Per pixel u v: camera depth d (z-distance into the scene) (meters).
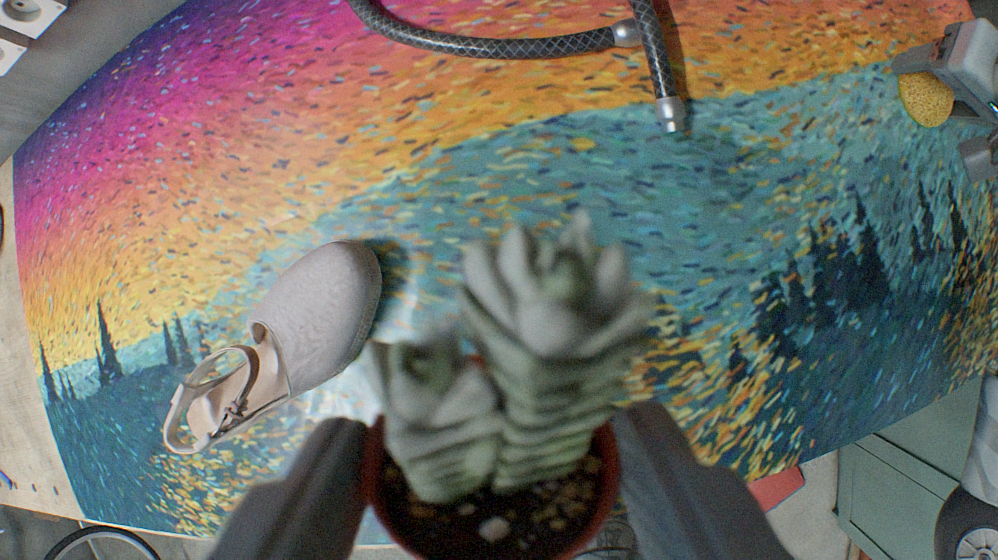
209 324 0.347
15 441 0.407
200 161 0.340
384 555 1.314
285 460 0.348
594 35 0.290
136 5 0.300
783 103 0.301
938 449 0.656
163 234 0.347
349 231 0.332
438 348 0.056
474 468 0.072
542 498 0.083
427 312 0.330
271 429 0.348
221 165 0.338
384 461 0.088
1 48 0.208
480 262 0.055
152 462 0.367
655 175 0.313
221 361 0.348
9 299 0.387
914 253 0.296
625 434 0.082
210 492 0.359
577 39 0.292
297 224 0.335
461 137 0.321
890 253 0.299
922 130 0.289
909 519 0.742
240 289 0.342
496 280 0.055
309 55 0.327
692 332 0.317
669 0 0.303
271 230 0.337
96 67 0.349
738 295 0.313
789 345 0.311
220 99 0.336
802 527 1.203
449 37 0.300
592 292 0.050
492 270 0.055
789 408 0.314
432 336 0.061
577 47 0.295
